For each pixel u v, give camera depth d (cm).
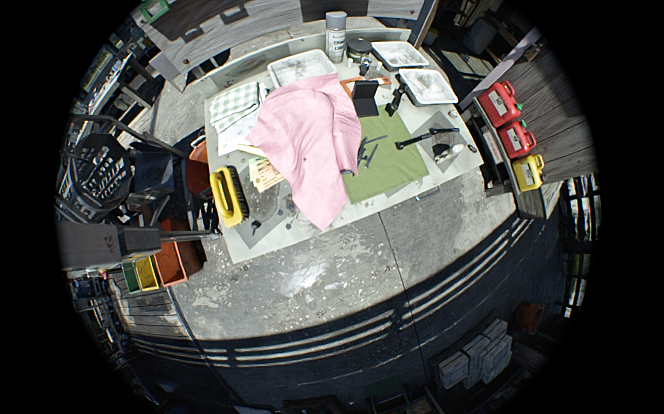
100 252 19.2
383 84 48.3
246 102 45.7
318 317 119.3
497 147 97.8
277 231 43.0
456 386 90.9
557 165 50.9
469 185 132.2
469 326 113.7
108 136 37.9
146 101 134.1
